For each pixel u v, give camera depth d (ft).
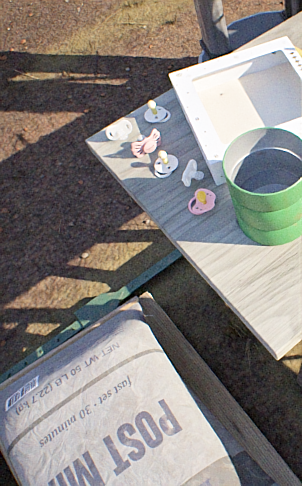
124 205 5.841
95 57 7.226
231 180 2.442
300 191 2.260
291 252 2.551
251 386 4.685
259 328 2.345
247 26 6.155
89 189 5.972
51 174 6.114
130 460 3.164
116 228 5.684
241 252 2.563
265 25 6.151
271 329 2.340
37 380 3.554
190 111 2.828
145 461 3.162
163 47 7.284
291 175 2.650
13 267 5.452
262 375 4.735
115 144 2.984
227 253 2.563
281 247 2.569
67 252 5.540
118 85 6.921
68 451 3.218
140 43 7.349
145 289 5.253
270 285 2.459
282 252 2.553
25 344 4.988
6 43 7.475
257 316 2.377
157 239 5.566
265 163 2.596
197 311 5.101
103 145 2.984
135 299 4.266
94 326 4.142
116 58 7.194
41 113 6.674
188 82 2.953
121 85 6.922
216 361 4.825
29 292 5.297
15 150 6.321
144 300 4.741
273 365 4.781
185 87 2.932
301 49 3.364
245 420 4.137
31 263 5.473
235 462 3.377
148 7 7.797
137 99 6.744
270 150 2.507
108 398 3.386
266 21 6.191
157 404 3.386
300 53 3.241
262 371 4.755
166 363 3.701
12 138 6.464
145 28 7.531
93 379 3.459
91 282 5.321
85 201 5.883
